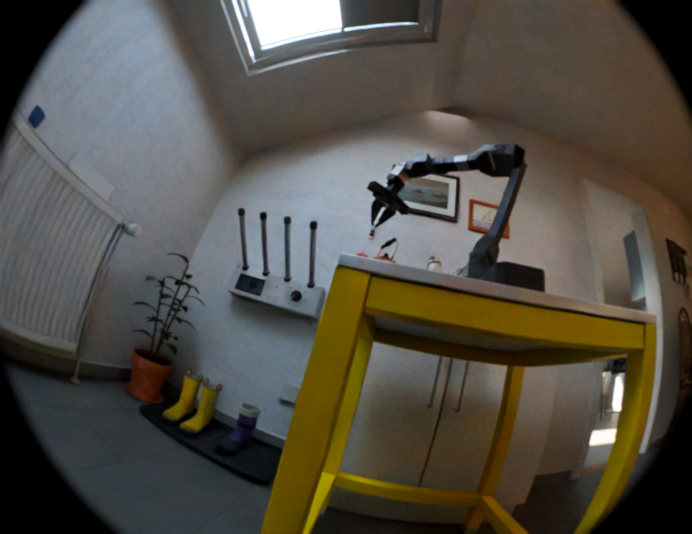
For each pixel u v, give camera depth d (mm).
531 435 574
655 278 1055
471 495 444
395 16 1096
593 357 291
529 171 1464
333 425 222
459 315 242
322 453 198
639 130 1057
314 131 1686
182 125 1049
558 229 1276
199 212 1361
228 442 743
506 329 230
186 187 1210
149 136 876
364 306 258
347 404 592
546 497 570
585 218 1279
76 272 573
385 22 1126
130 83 663
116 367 844
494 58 1267
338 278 270
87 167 552
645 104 840
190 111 1066
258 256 1340
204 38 870
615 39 624
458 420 634
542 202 1359
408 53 1283
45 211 412
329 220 1398
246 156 1672
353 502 582
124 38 513
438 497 455
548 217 1314
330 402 219
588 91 1110
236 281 1198
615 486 103
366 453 617
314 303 1130
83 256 599
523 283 293
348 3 978
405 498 466
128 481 302
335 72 1313
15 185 264
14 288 294
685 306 875
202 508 367
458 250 1273
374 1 989
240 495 501
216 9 757
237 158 1588
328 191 1479
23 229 327
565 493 547
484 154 572
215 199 1478
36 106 252
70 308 548
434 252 1278
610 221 2087
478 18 1051
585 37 780
